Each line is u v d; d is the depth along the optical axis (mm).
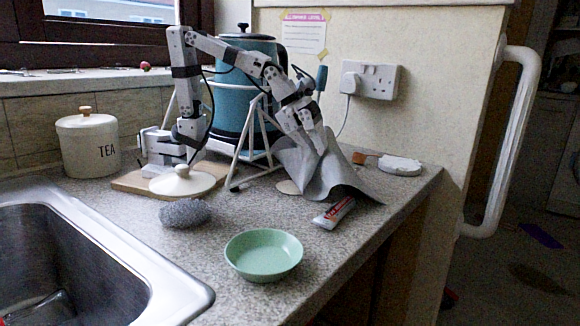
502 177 752
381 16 805
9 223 526
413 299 932
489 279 1803
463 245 2103
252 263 409
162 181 471
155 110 827
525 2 2257
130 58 915
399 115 835
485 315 1555
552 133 2449
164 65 1000
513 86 2430
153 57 966
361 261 477
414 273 893
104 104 727
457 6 708
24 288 556
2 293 535
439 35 740
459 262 1933
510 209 2623
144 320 322
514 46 692
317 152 585
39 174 633
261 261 413
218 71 680
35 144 644
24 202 530
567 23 2529
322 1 873
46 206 526
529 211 2608
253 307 349
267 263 410
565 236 2276
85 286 487
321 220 500
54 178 620
